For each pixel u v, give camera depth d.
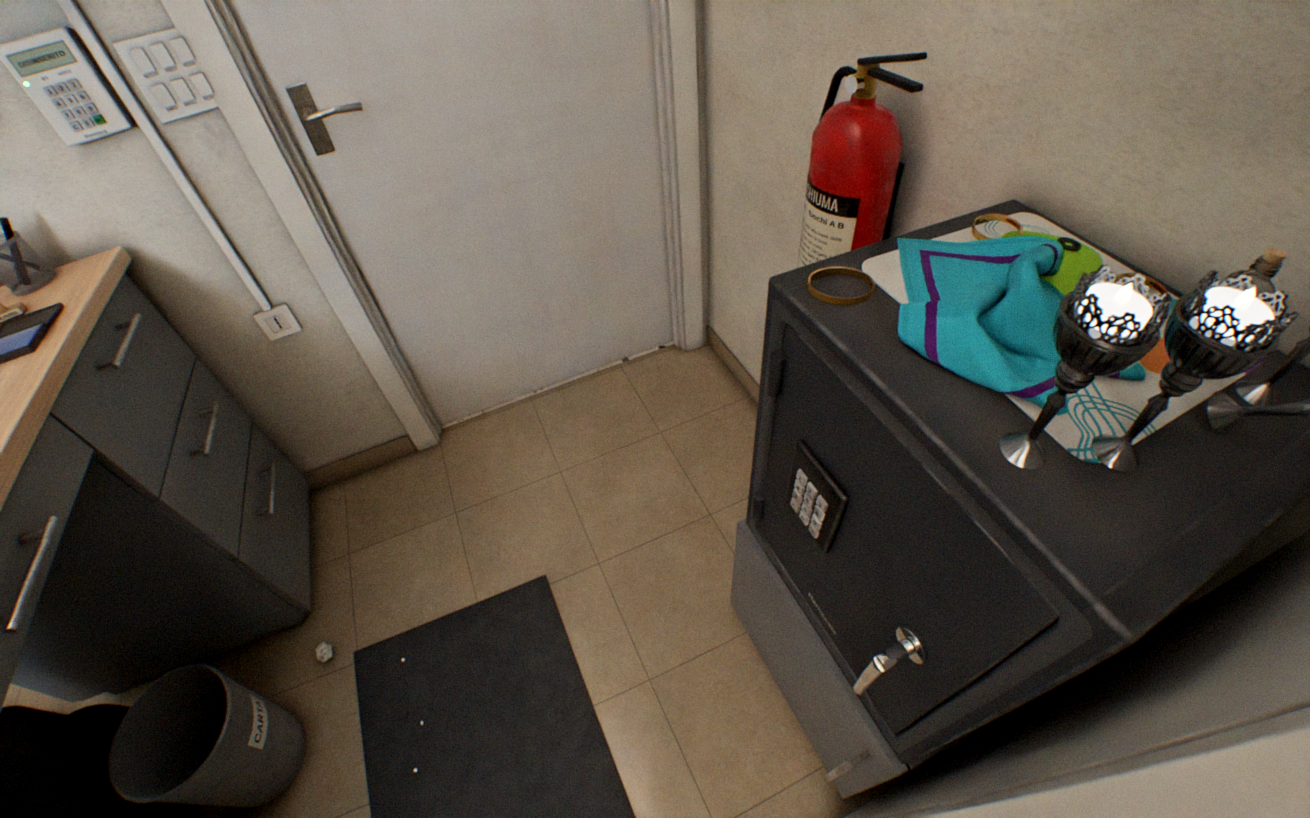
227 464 1.165
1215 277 0.294
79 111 0.814
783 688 1.065
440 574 1.418
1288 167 0.411
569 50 1.194
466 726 1.148
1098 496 0.368
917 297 0.533
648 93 1.341
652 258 1.700
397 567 1.438
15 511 0.612
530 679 1.216
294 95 1.016
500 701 1.184
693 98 1.328
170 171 0.946
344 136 1.113
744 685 1.180
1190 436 0.396
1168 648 0.458
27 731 0.821
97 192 0.922
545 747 1.112
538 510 1.540
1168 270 0.536
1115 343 0.287
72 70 0.779
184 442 1.031
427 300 1.466
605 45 1.219
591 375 1.899
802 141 1.064
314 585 1.410
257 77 0.949
